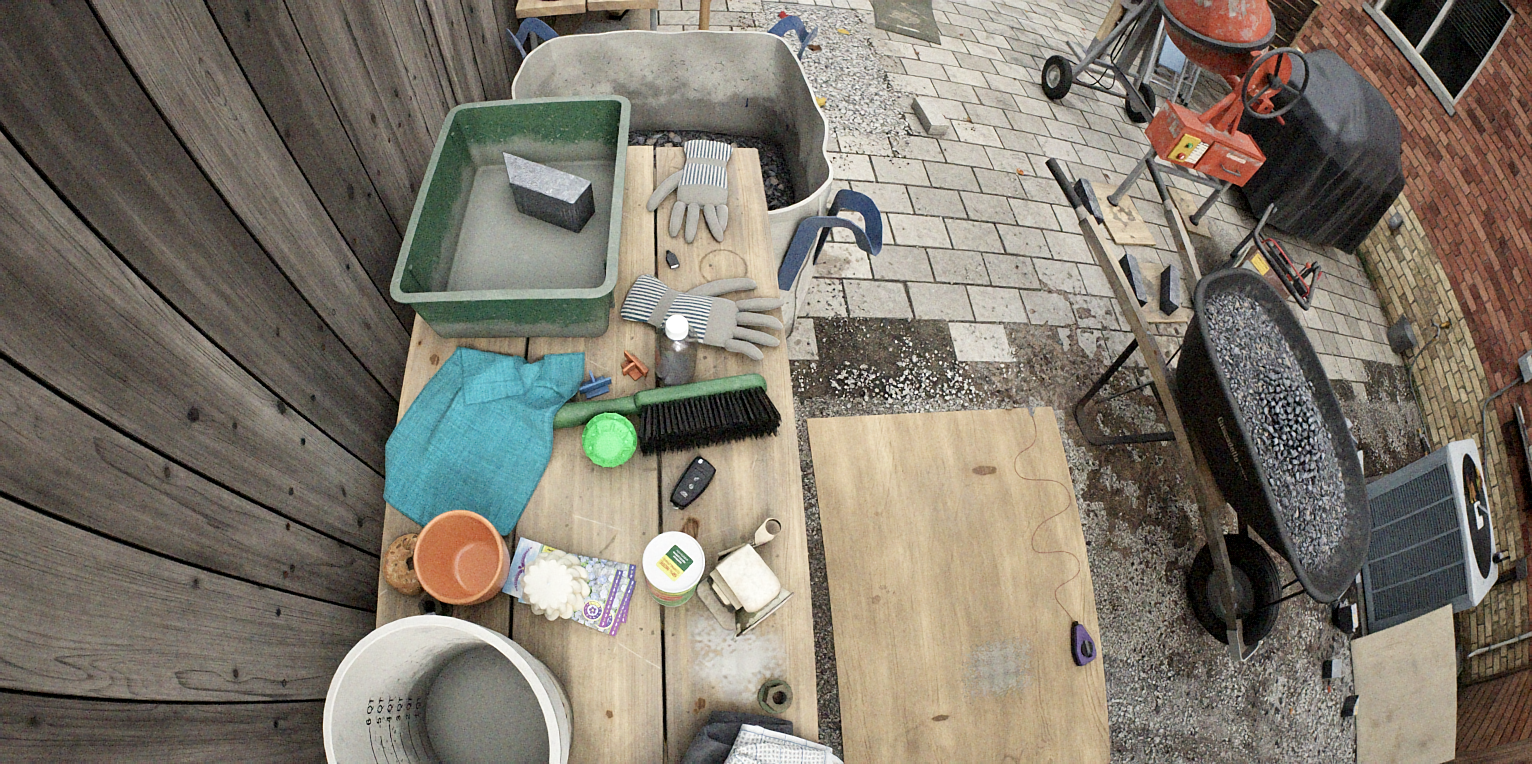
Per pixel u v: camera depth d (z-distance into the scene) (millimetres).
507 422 877
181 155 424
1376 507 1434
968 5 2810
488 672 739
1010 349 1857
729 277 980
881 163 2174
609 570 790
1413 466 1195
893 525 1631
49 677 259
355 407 858
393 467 848
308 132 658
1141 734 1367
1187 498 1656
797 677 748
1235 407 1038
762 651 762
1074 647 1464
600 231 1007
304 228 682
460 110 943
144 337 407
